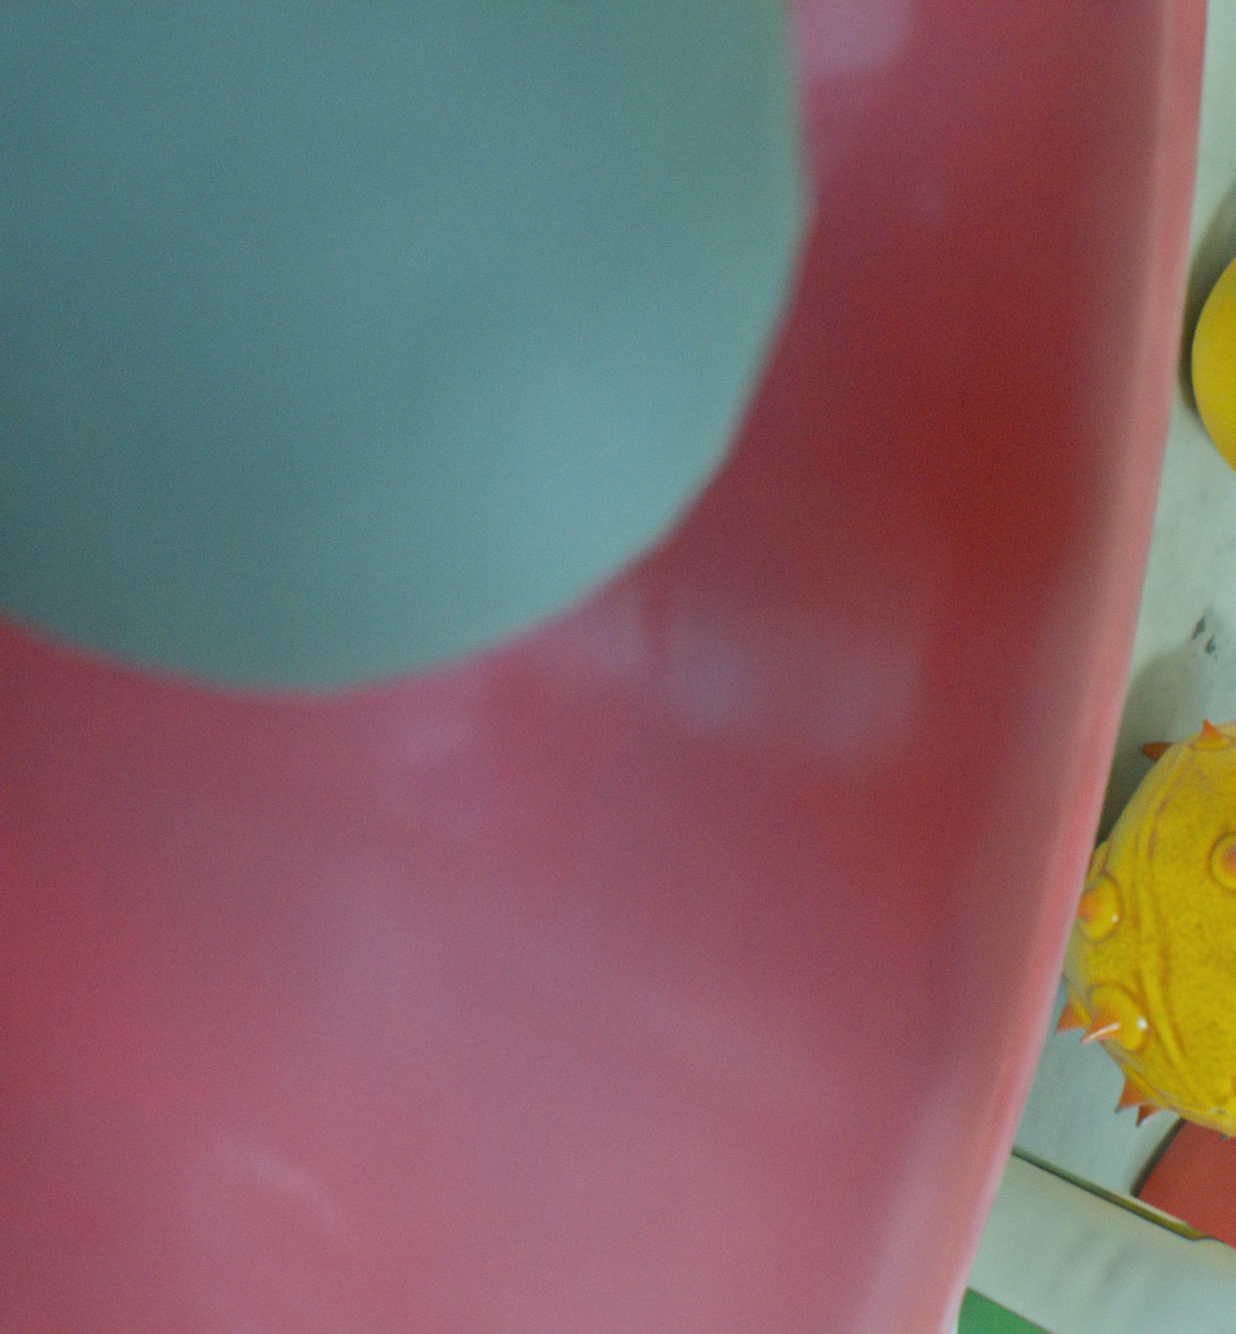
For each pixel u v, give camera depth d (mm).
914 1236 111
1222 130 380
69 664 148
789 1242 115
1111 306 102
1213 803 364
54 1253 139
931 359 109
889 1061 113
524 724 129
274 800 139
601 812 125
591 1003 125
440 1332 125
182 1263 135
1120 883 369
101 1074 142
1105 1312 334
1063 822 108
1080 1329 335
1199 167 378
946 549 111
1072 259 103
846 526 114
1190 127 99
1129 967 366
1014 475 107
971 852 111
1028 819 109
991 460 108
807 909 117
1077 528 106
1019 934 109
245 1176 135
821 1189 115
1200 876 359
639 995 123
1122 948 367
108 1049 142
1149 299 101
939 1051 112
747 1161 117
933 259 108
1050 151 102
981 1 102
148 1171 138
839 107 109
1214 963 358
